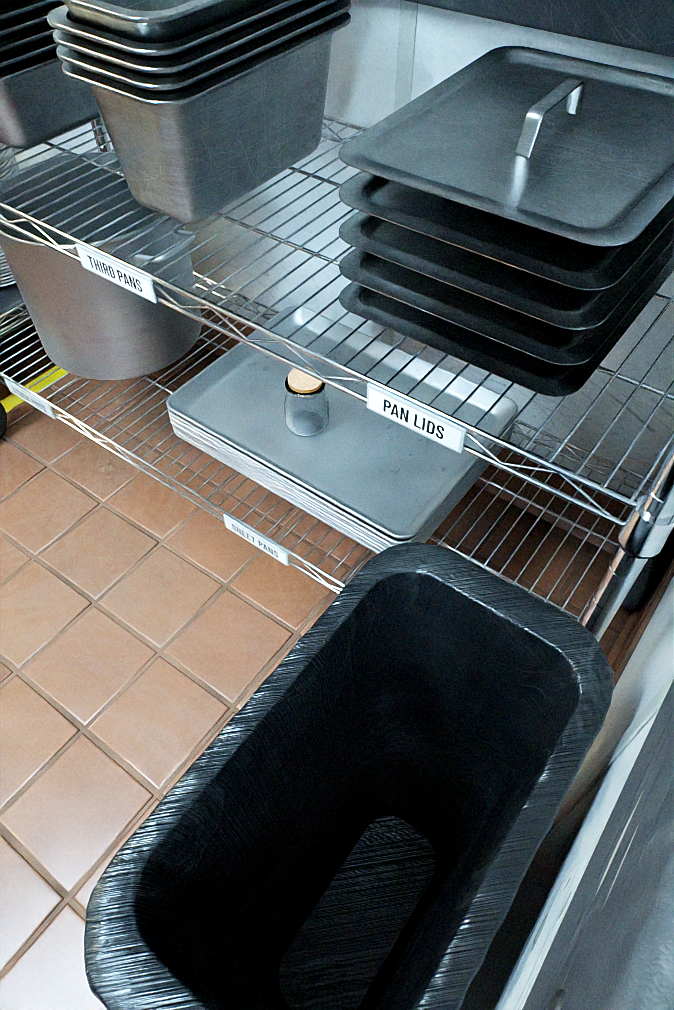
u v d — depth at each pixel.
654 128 0.639
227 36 0.704
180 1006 0.412
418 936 0.711
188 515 1.341
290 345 0.683
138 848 0.465
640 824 0.203
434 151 0.617
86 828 0.985
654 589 1.142
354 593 0.588
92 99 0.969
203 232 1.431
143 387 1.576
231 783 0.517
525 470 1.287
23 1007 0.859
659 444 1.089
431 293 0.668
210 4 0.652
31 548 1.294
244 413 1.089
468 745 0.742
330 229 1.218
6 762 1.044
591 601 0.647
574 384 0.628
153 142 0.738
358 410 1.091
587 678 0.538
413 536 0.919
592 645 0.556
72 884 0.942
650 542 0.546
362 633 0.620
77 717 1.088
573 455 1.208
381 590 0.607
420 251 0.648
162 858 0.479
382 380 1.136
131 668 1.139
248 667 1.137
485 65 0.722
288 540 1.301
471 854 0.630
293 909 0.862
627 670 0.925
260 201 1.278
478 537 1.301
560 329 0.630
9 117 0.896
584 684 0.536
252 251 1.377
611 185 0.574
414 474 1.005
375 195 0.642
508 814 0.504
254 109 0.784
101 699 1.106
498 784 0.719
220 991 0.499
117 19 0.655
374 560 0.611
